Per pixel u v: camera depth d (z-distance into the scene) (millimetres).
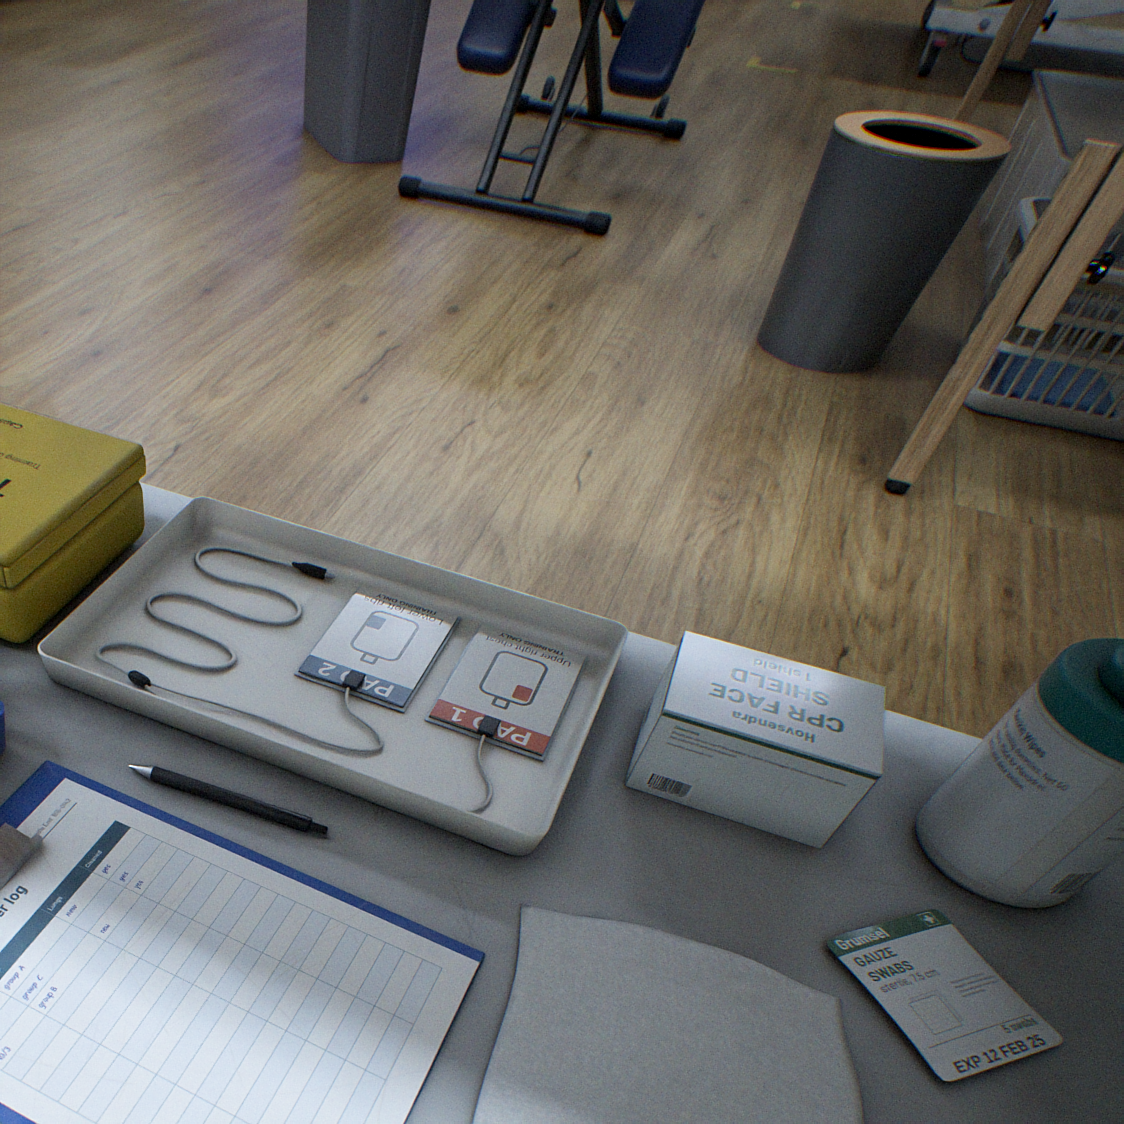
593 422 1448
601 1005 524
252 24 3157
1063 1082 512
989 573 1223
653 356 1608
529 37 1935
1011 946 568
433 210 2040
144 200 2014
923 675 1085
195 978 530
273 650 717
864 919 577
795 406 1507
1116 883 603
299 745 652
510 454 1376
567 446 1397
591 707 673
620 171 2266
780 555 1233
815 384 1561
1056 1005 543
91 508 710
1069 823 531
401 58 2090
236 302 1689
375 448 1373
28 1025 508
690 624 1131
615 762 657
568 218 1973
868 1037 525
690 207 2114
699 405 1497
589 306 1735
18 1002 516
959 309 1790
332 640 719
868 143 1370
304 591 766
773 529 1272
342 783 617
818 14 3629
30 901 560
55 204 1979
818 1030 524
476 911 571
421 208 2045
